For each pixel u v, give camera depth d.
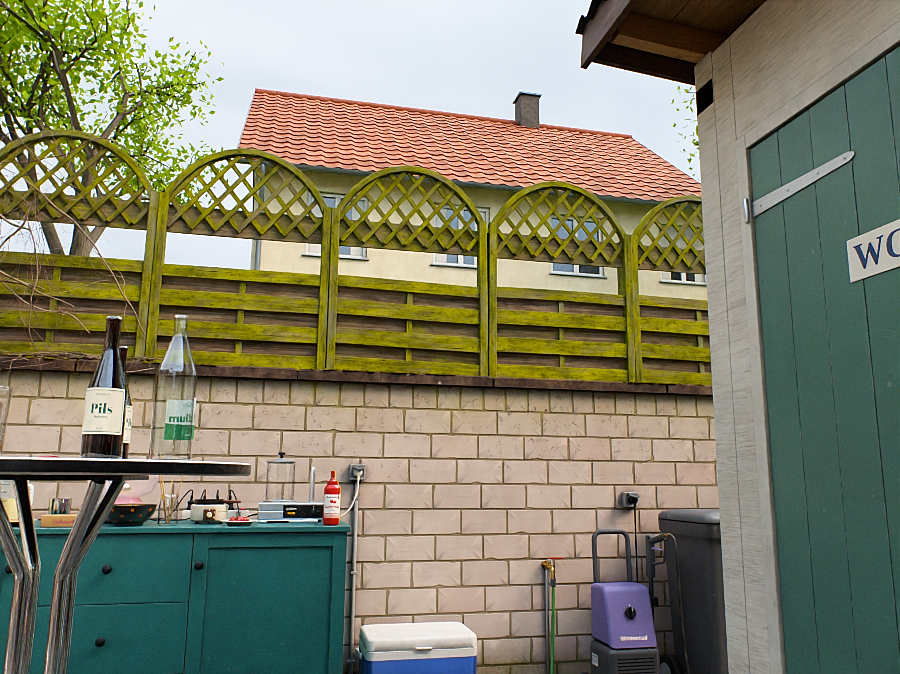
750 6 2.213
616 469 3.942
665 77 2.484
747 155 2.080
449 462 3.737
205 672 2.778
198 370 3.495
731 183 2.146
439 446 3.740
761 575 1.924
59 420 3.353
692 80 2.497
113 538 2.780
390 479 3.652
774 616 1.860
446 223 4.072
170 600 2.787
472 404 3.820
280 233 3.868
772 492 1.907
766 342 1.960
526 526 3.771
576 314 4.147
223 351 3.691
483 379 3.818
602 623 3.423
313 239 3.903
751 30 2.089
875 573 1.566
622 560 3.858
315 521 3.097
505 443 3.824
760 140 2.031
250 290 3.778
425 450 3.719
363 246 3.960
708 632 3.363
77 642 2.691
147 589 2.776
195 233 3.765
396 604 3.552
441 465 3.725
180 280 3.705
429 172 4.090
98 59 9.776
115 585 2.753
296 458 3.565
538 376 4.030
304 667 2.862
